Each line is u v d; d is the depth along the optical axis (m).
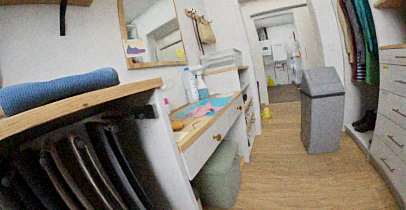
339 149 0.934
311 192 0.691
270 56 5.028
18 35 0.198
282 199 0.746
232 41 1.616
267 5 2.289
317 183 0.735
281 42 4.629
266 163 1.187
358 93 0.959
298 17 2.029
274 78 5.209
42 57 0.299
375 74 0.608
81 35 0.435
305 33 2.068
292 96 3.140
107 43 0.554
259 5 2.369
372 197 0.361
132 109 0.397
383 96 0.460
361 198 0.415
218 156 0.835
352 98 1.015
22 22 0.199
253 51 2.776
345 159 0.788
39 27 0.267
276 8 2.179
